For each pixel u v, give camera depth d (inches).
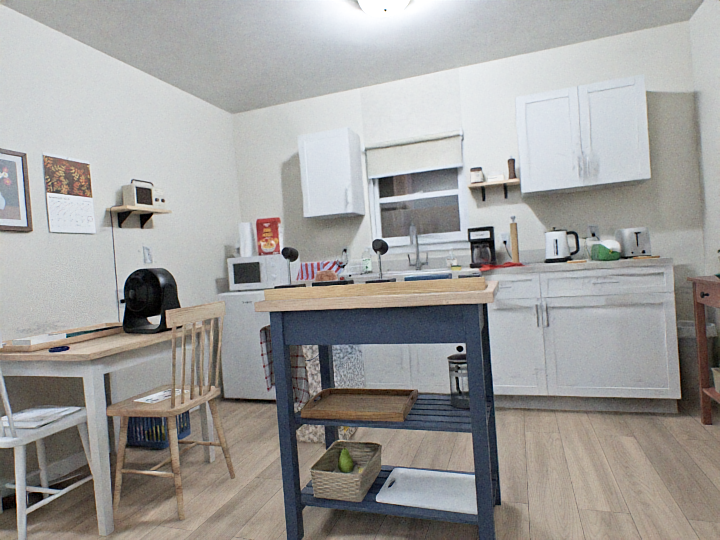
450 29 113.56
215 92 142.33
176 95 136.31
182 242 134.59
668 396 101.89
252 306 134.42
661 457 83.93
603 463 83.30
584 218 127.91
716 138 107.37
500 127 134.18
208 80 133.03
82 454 99.75
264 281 138.34
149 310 89.13
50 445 93.53
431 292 59.07
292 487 66.14
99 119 109.98
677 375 101.16
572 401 111.57
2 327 86.35
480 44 123.01
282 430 66.30
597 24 116.69
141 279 88.91
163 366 124.28
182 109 138.42
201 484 86.89
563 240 119.57
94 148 108.11
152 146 125.77
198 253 141.05
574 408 111.48
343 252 151.56
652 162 122.05
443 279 58.52
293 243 157.66
